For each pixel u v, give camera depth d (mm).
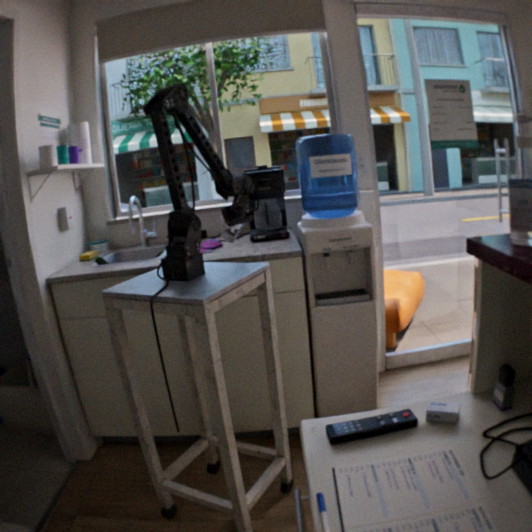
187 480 1681
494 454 586
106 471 1746
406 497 534
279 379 1437
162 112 1172
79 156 2003
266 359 1420
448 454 608
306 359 1816
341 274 2016
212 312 1098
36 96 1696
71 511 1453
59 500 1516
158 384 1845
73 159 1886
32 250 1621
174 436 1976
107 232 2282
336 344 1957
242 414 1875
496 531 417
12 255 1579
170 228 1295
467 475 546
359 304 1919
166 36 2016
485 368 766
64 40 1966
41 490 1572
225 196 1563
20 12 1464
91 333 1795
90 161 2055
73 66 2081
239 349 1806
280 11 1989
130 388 1299
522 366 767
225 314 1773
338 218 1861
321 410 2033
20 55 1517
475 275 1739
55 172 1814
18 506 1439
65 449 1800
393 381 2320
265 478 1382
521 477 495
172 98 1171
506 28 2024
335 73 2104
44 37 1729
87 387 1854
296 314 1773
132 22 1994
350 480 597
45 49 1752
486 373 769
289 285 1747
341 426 732
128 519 1430
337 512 542
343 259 2001
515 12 1983
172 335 1794
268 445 1898
